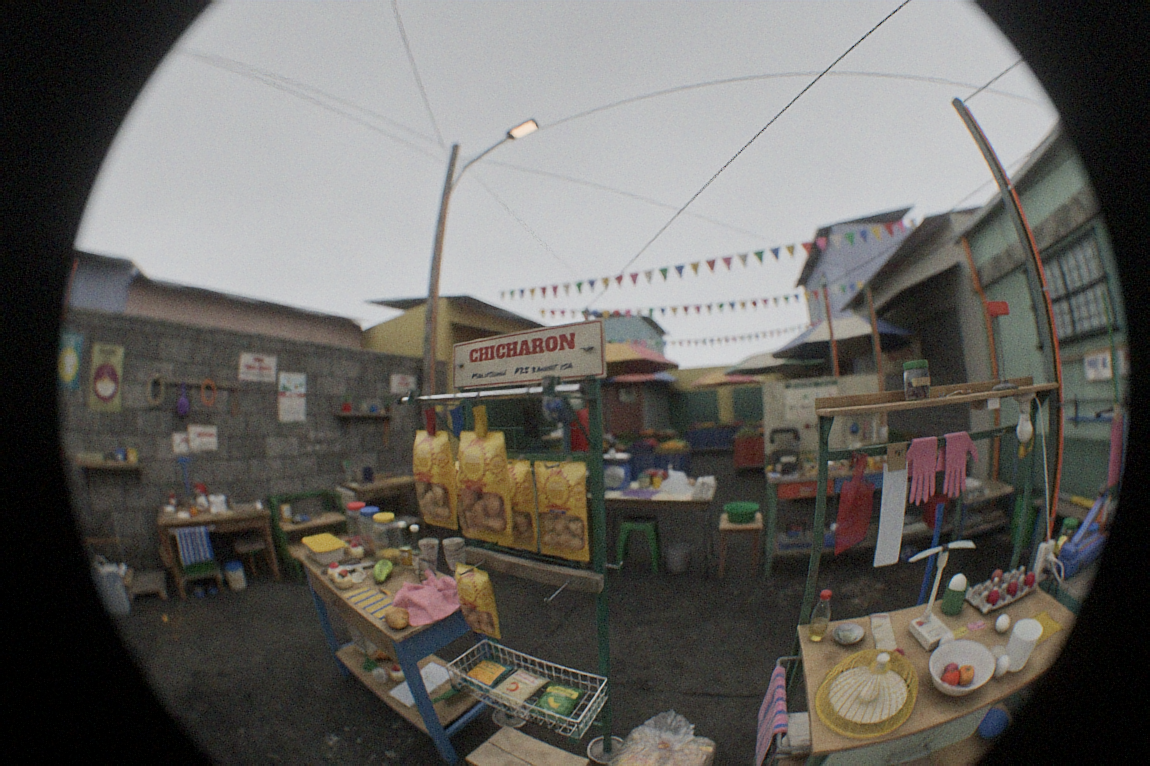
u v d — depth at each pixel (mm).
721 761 663
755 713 889
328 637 986
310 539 1089
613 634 1746
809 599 692
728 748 725
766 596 1921
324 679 892
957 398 479
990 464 1708
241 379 1903
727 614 1807
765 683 1072
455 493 760
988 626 263
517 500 794
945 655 277
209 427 1549
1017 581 286
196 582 1008
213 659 525
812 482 2110
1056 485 259
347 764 451
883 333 3636
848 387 2394
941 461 577
